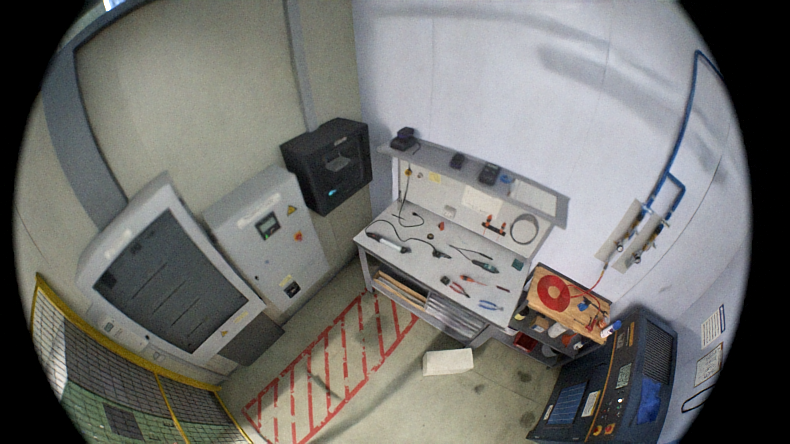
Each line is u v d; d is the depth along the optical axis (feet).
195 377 4.343
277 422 4.720
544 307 4.263
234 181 3.998
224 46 2.482
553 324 5.034
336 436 4.574
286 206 4.332
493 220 5.178
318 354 6.508
